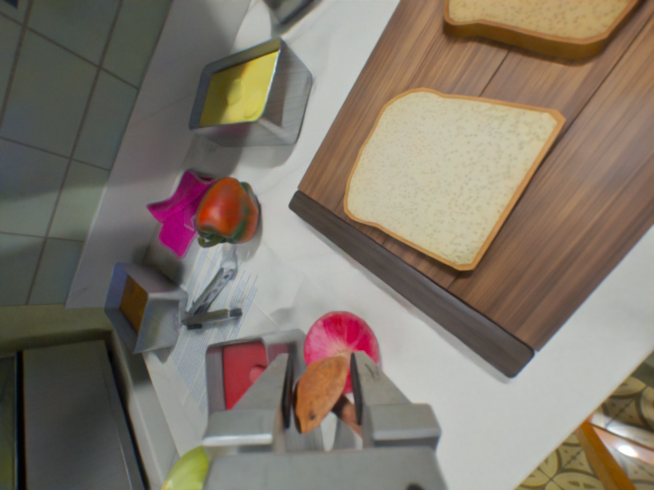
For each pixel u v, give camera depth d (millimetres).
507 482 166
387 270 210
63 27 325
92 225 450
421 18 223
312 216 263
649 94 137
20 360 457
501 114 167
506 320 161
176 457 433
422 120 197
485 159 169
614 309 149
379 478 68
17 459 352
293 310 288
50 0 307
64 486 354
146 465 427
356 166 226
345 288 255
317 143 302
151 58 390
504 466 168
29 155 364
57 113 361
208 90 372
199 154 464
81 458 388
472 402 183
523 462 163
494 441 173
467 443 181
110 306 472
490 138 169
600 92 149
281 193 326
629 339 144
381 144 215
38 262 436
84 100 373
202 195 426
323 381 112
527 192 163
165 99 425
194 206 419
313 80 321
